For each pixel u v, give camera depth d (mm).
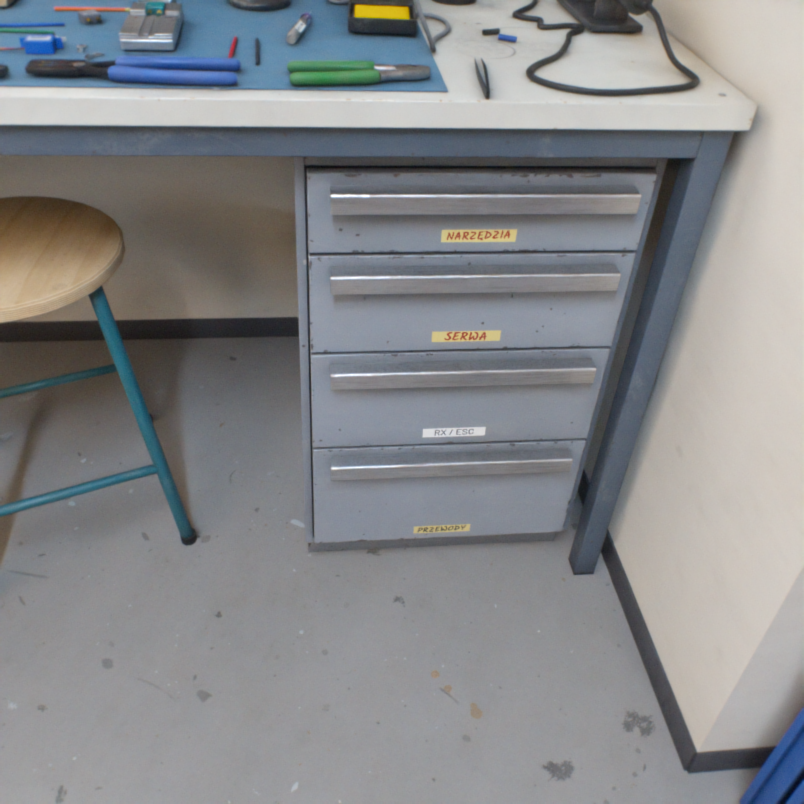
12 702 1121
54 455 1498
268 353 1772
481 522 1277
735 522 949
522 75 882
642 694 1175
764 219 873
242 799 1034
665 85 879
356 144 838
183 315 1766
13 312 989
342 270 955
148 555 1329
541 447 1185
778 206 847
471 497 1238
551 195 905
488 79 839
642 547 1216
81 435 1542
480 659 1207
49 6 996
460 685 1173
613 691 1177
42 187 1554
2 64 796
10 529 1357
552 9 1107
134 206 1597
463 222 941
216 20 983
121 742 1084
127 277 1694
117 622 1228
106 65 814
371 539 1276
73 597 1259
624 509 1281
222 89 805
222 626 1231
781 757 955
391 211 896
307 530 1270
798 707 1010
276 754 1081
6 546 1329
